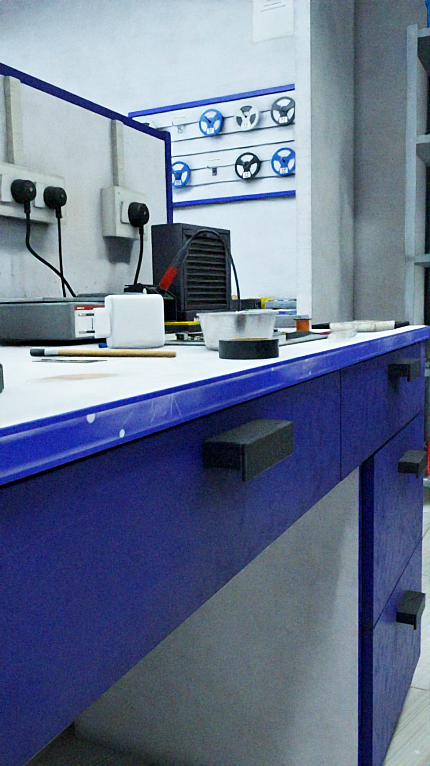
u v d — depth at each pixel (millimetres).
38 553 320
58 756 1211
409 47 2417
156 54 3398
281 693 1054
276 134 3147
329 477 756
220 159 3287
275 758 1073
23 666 313
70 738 1261
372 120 2968
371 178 3000
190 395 440
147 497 407
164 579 429
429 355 2975
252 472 467
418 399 1274
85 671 357
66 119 1229
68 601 342
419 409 1288
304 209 2508
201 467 470
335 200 2776
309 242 2515
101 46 3535
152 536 414
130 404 376
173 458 434
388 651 1094
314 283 2563
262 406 569
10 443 292
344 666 1001
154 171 1506
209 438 476
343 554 981
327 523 986
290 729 1055
